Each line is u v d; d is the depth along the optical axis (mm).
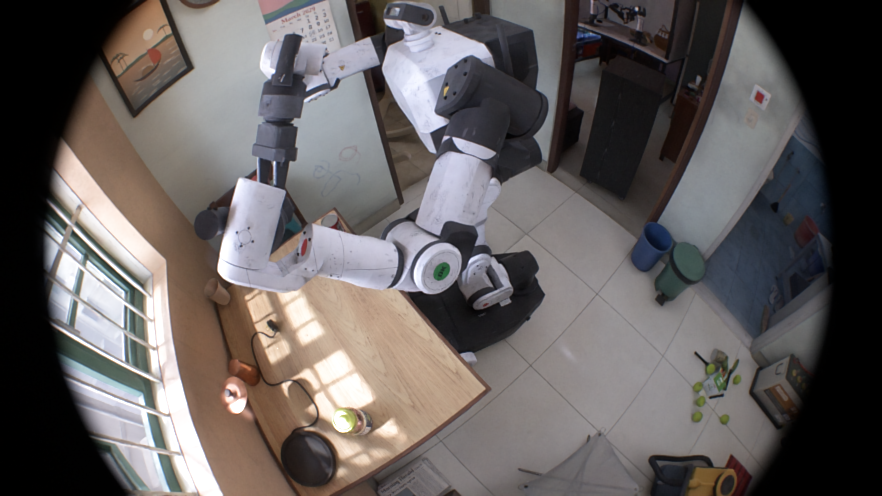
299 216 1551
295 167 1432
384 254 414
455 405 737
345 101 1376
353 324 899
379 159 1781
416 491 1040
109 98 489
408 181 2328
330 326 901
